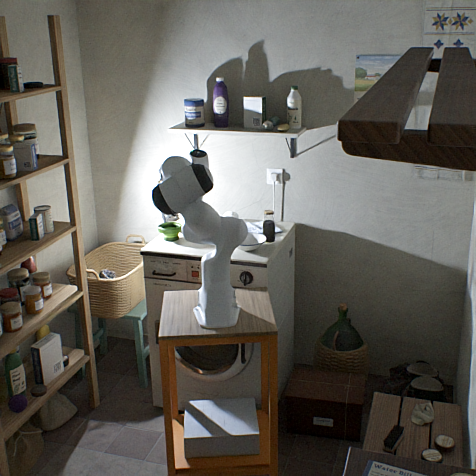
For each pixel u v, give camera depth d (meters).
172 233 2.974
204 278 2.473
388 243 3.232
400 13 2.878
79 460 2.849
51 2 3.122
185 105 3.166
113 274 3.395
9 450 2.710
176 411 2.890
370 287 3.335
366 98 0.559
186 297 2.668
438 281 3.217
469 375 2.440
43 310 2.819
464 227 3.094
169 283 2.943
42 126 3.133
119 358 3.676
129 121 3.442
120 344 3.830
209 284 2.463
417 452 2.176
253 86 3.181
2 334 2.616
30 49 2.995
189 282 2.901
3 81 2.564
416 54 1.044
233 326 2.419
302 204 3.301
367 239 3.258
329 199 3.250
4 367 2.861
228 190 3.399
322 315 3.468
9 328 2.613
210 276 2.452
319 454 2.861
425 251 3.188
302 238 3.361
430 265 3.203
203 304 2.446
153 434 3.015
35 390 2.802
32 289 2.765
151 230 3.615
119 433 3.027
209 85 3.247
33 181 3.099
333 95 3.080
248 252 2.862
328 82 3.068
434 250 3.173
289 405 2.959
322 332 3.500
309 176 3.243
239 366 2.919
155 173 3.494
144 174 3.516
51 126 3.205
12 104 2.822
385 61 2.958
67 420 3.107
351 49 2.989
